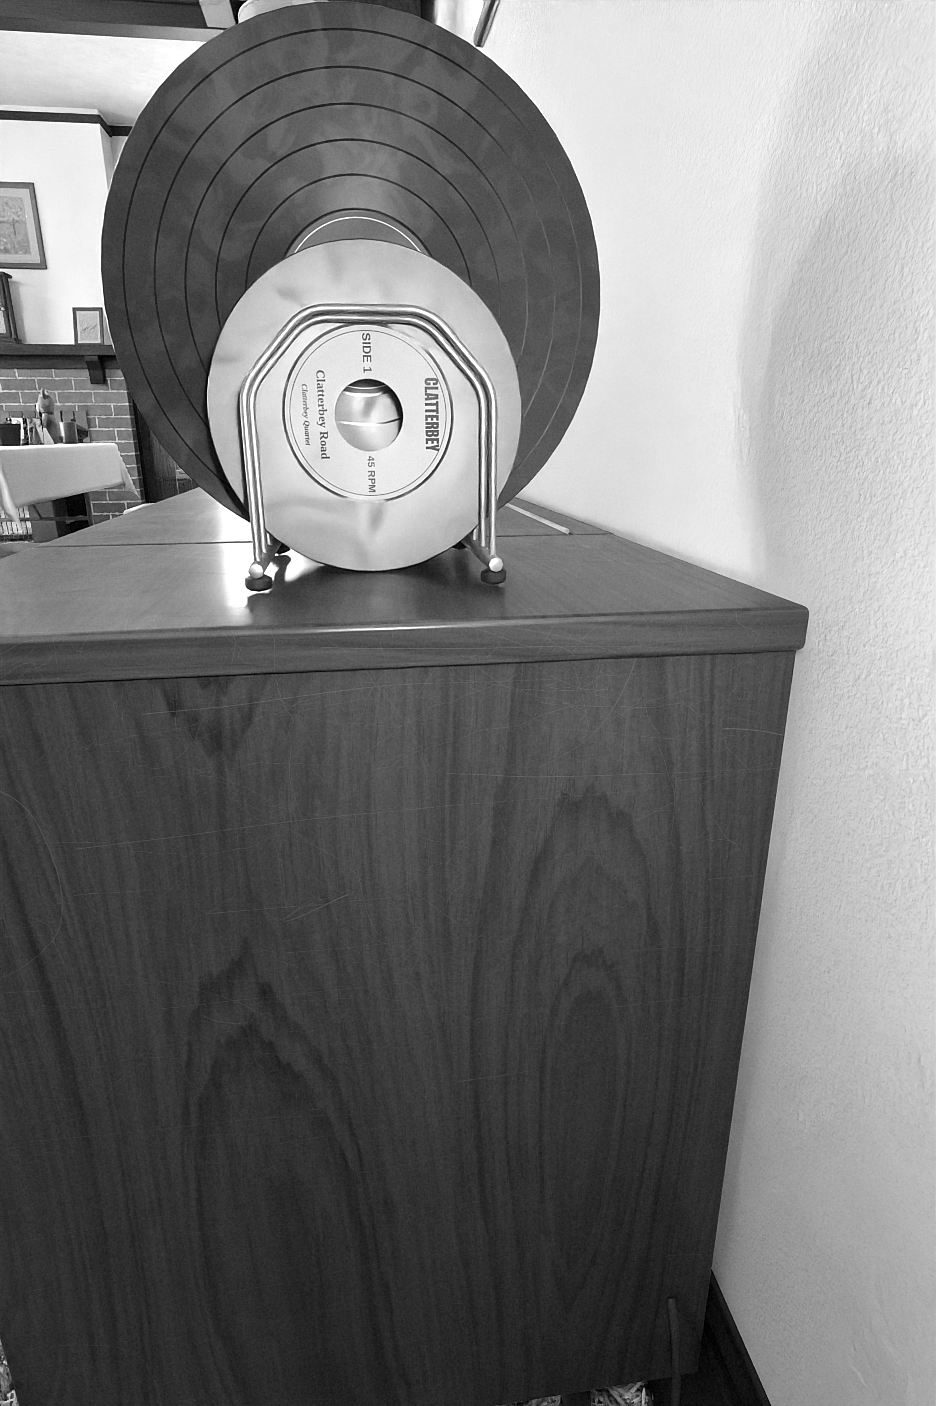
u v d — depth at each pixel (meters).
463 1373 0.516
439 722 0.368
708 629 0.363
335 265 0.410
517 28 0.984
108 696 0.343
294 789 0.369
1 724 0.340
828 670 0.399
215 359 0.416
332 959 0.401
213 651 0.335
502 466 0.454
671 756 0.390
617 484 0.699
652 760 0.390
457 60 0.442
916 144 0.321
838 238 0.374
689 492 0.552
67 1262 0.441
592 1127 0.462
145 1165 0.427
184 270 0.457
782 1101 0.466
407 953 0.406
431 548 0.464
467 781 0.379
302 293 0.412
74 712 0.343
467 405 0.441
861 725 0.375
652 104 0.583
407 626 0.343
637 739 0.385
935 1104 0.338
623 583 0.425
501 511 0.818
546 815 0.391
